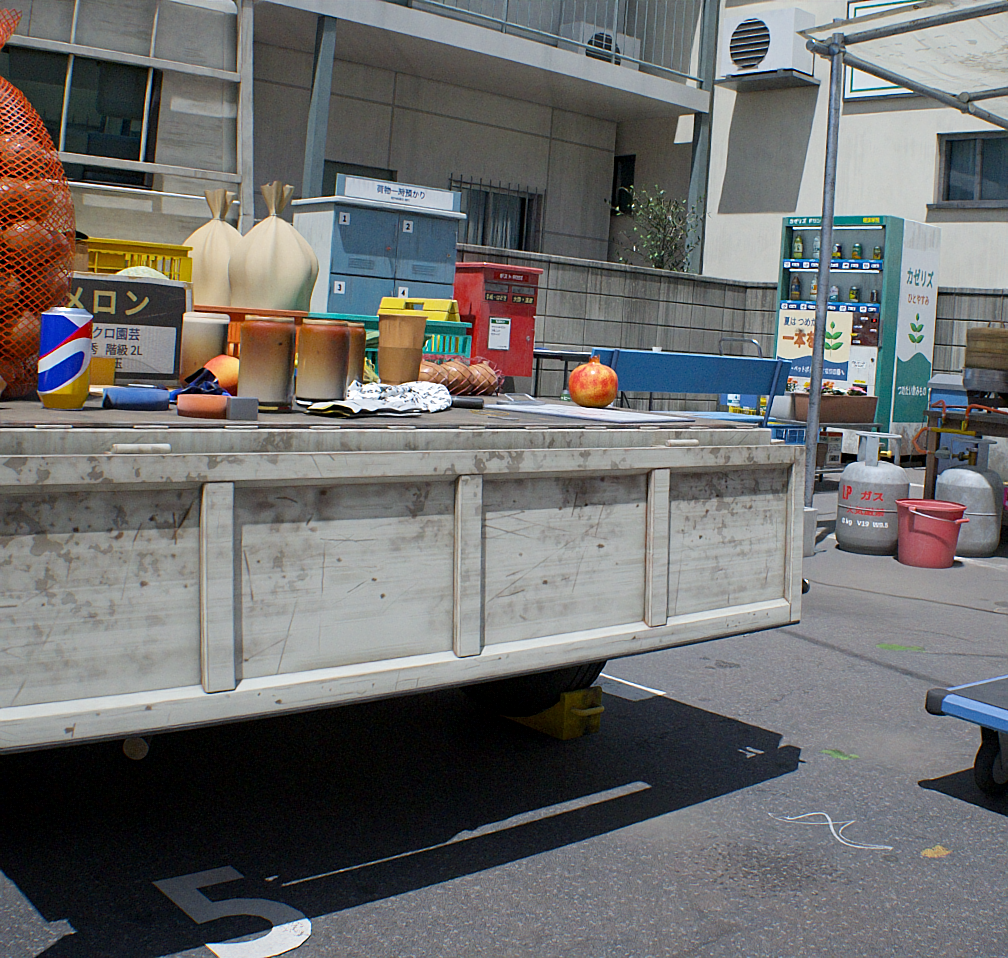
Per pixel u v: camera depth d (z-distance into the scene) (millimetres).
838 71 4835
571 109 11540
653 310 9867
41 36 3053
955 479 5012
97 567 1271
